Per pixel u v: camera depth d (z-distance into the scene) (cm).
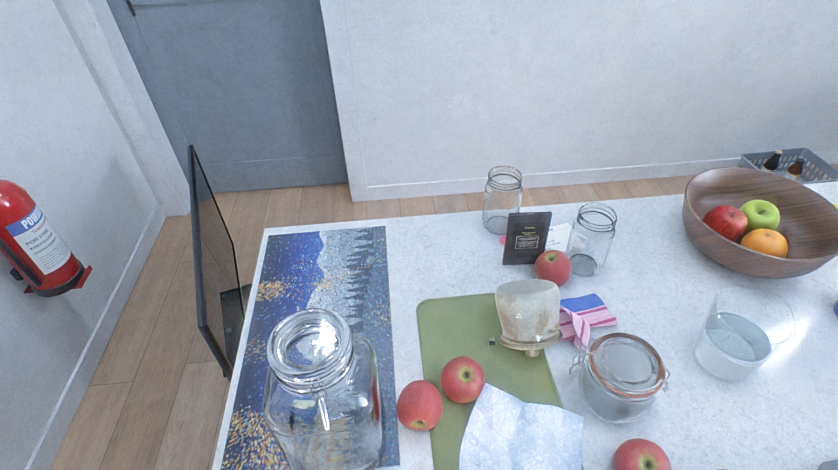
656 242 99.4
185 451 159.5
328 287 91.8
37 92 166.9
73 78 187.0
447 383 70.4
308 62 220.3
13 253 136.5
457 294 90.1
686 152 258.9
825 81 237.4
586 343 79.1
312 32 211.4
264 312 87.6
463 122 232.1
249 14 203.7
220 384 177.7
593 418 71.7
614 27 207.7
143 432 164.6
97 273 191.7
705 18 209.1
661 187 260.7
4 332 144.6
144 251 226.2
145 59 210.9
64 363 168.9
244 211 252.6
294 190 265.4
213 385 177.4
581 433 69.9
